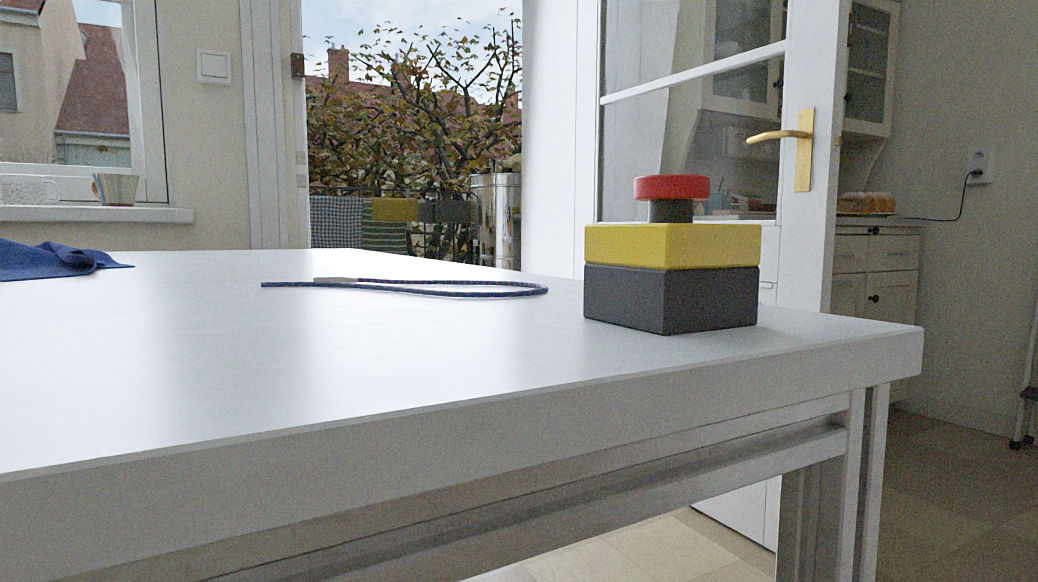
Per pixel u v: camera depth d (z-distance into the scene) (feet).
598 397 0.637
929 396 8.363
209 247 5.070
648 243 0.907
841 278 7.155
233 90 5.042
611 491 0.723
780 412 0.862
